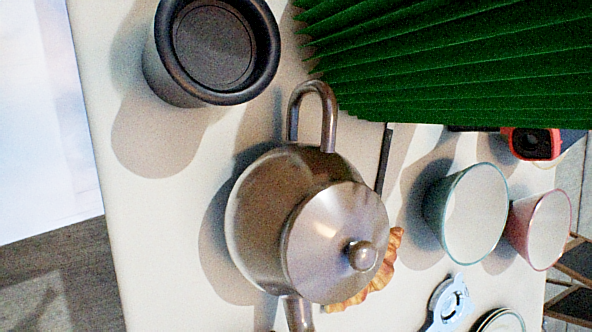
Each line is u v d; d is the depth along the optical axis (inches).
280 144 13.16
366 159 15.44
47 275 34.31
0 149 14.29
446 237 17.58
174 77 6.57
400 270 17.69
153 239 11.30
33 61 14.42
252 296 13.50
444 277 19.69
